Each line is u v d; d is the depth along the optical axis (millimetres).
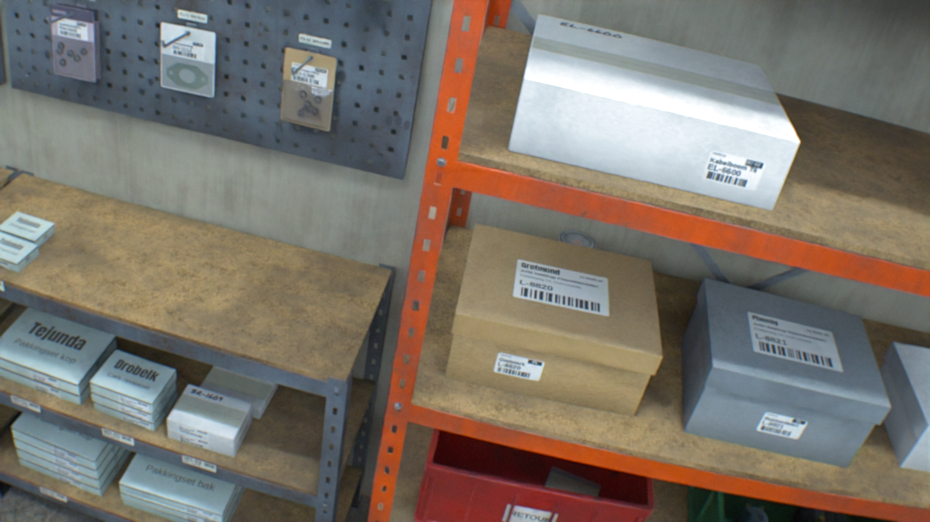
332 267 1642
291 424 1682
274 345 1415
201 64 1486
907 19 1243
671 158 945
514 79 1182
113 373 1593
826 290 1519
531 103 942
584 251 1336
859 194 1041
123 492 1725
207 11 1451
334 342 1449
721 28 1317
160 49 1507
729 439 1172
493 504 1338
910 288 930
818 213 971
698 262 1541
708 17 1313
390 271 1663
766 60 1328
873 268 927
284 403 1730
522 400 1196
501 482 1296
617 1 1330
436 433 1369
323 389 1385
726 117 927
